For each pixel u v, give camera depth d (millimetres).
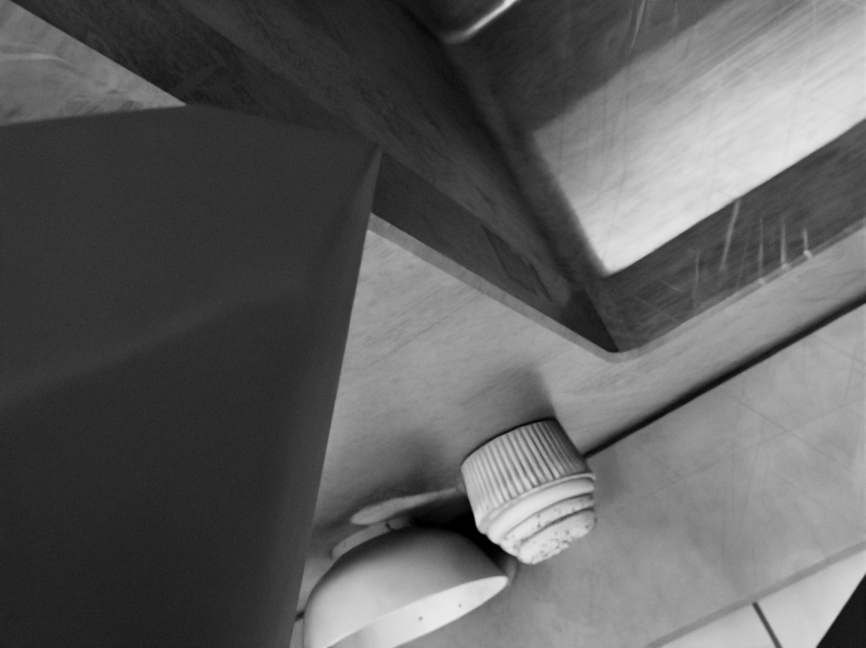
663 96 468
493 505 454
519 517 447
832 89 432
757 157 441
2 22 156
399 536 500
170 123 53
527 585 563
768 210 432
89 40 172
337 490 437
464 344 349
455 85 490
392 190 282
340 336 62
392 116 341
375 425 384
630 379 471
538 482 447
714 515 523
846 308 517
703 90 459
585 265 466
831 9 439
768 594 506
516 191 471
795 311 484
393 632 565
